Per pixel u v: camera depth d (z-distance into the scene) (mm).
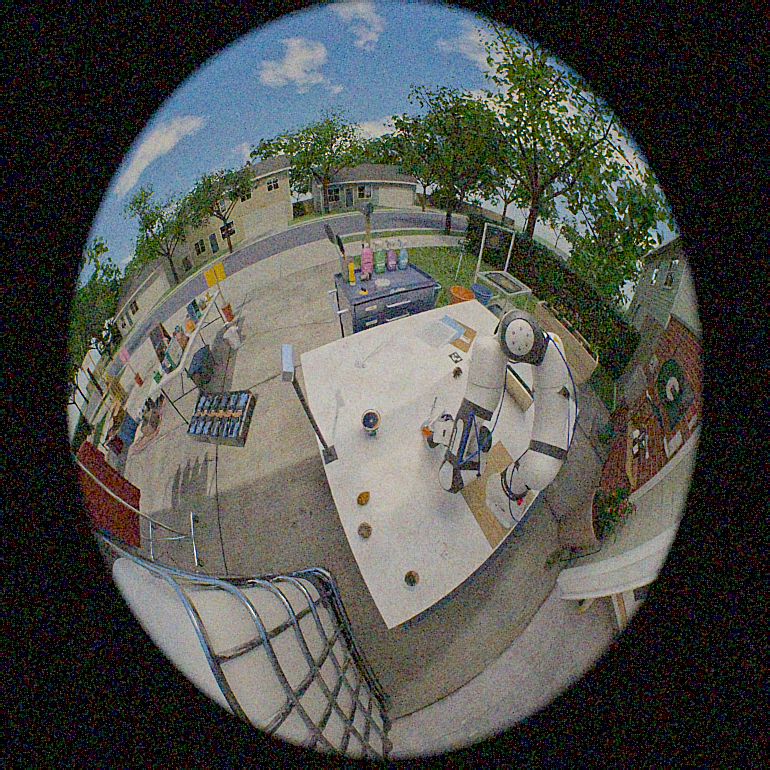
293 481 1313
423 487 678
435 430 620
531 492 596
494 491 578
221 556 779
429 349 1157
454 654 482
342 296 1387
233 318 2891
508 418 851
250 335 2504
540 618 443
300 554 975
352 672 327
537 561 798
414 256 4532
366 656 524
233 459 1345
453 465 485
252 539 962
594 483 1015
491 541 509
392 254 1458
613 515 360
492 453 734
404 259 1523
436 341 1204
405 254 1498
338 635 482
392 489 676
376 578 471
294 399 1801
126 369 2164
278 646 183
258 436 1523
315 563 951
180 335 1153
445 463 525
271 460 1399
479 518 573
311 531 1094
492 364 426
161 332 1821
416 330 1272
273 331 2527
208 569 647
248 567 809
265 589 372
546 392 341
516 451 738
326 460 728
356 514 614
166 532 613
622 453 763
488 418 460
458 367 1004
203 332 2732
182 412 1562
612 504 452
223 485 1172
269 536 1012
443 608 751
